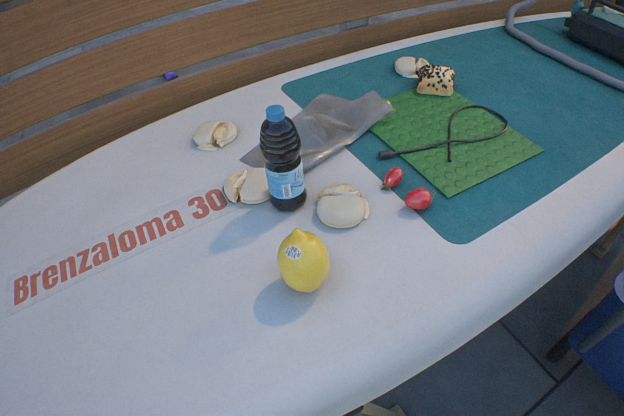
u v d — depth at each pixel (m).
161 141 0.715
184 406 0.382
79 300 0.474
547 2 1.364
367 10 0.988
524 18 1.160
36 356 0.418
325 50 1.007
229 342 0.432
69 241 0.547
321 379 0.408
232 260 0.513
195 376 0.405
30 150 0.740
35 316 0.457
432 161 0.631
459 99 0.769
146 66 0.780
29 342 0.431
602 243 1.371
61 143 0.775
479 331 0.527
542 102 0.770
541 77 0.852
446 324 0.451
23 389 0.388
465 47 0.968
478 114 0.729
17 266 0.516
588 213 0.558
